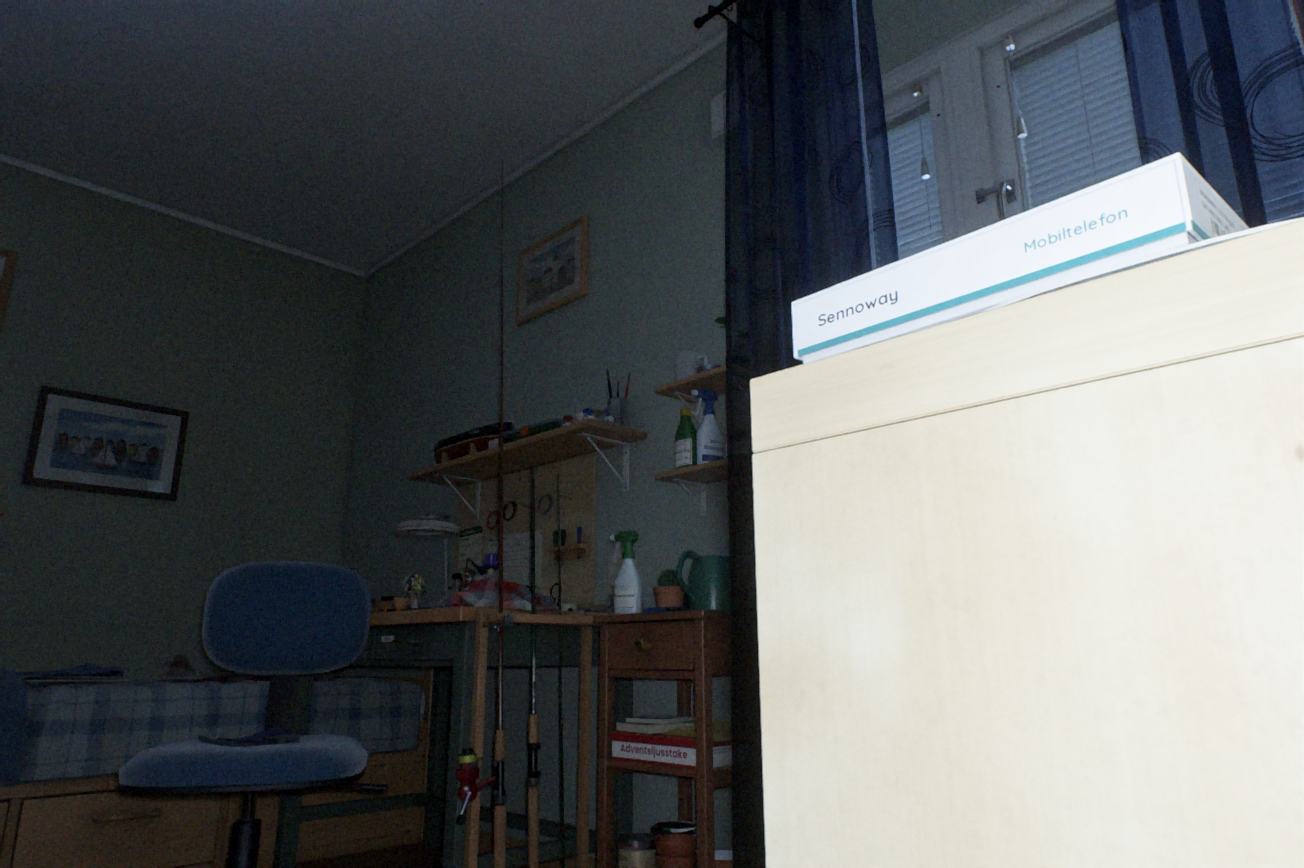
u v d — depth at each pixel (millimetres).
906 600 343
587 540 2658
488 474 3057
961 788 313
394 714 2943
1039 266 332
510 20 2593
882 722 341
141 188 3518
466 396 3371
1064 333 316
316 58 2756
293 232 3884
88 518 3256
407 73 2828
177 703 2491
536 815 1929
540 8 2545
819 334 410
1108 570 291
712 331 2448
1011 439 324
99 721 2349
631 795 2287
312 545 3840
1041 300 325
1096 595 293
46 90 2909
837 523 373
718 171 2554
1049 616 302
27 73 2824
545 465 2889
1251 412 270
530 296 3139
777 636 385
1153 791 270
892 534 353
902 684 337
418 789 2983
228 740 1785
